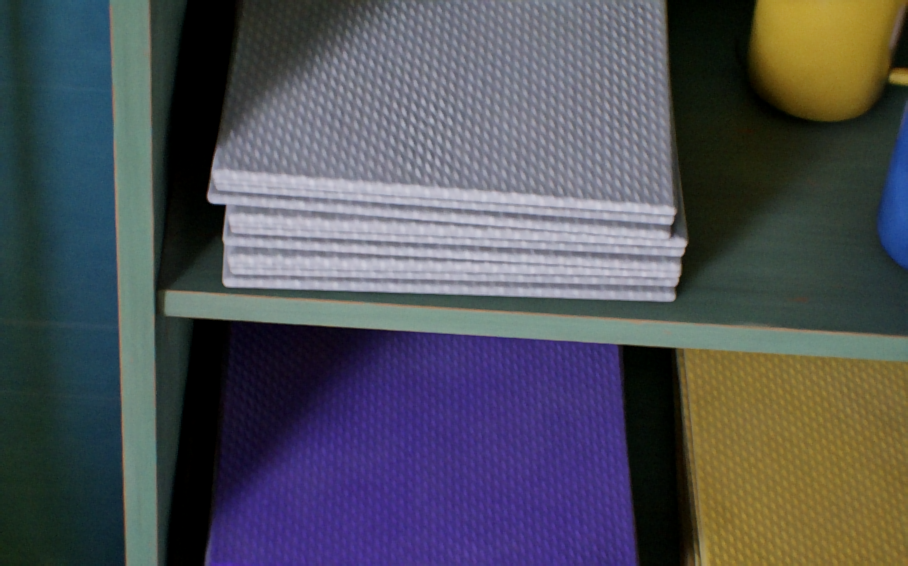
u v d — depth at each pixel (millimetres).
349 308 1193
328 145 1175
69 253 1572
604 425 1450
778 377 1523
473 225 1173
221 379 1463
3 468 1721
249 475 1399
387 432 1432
